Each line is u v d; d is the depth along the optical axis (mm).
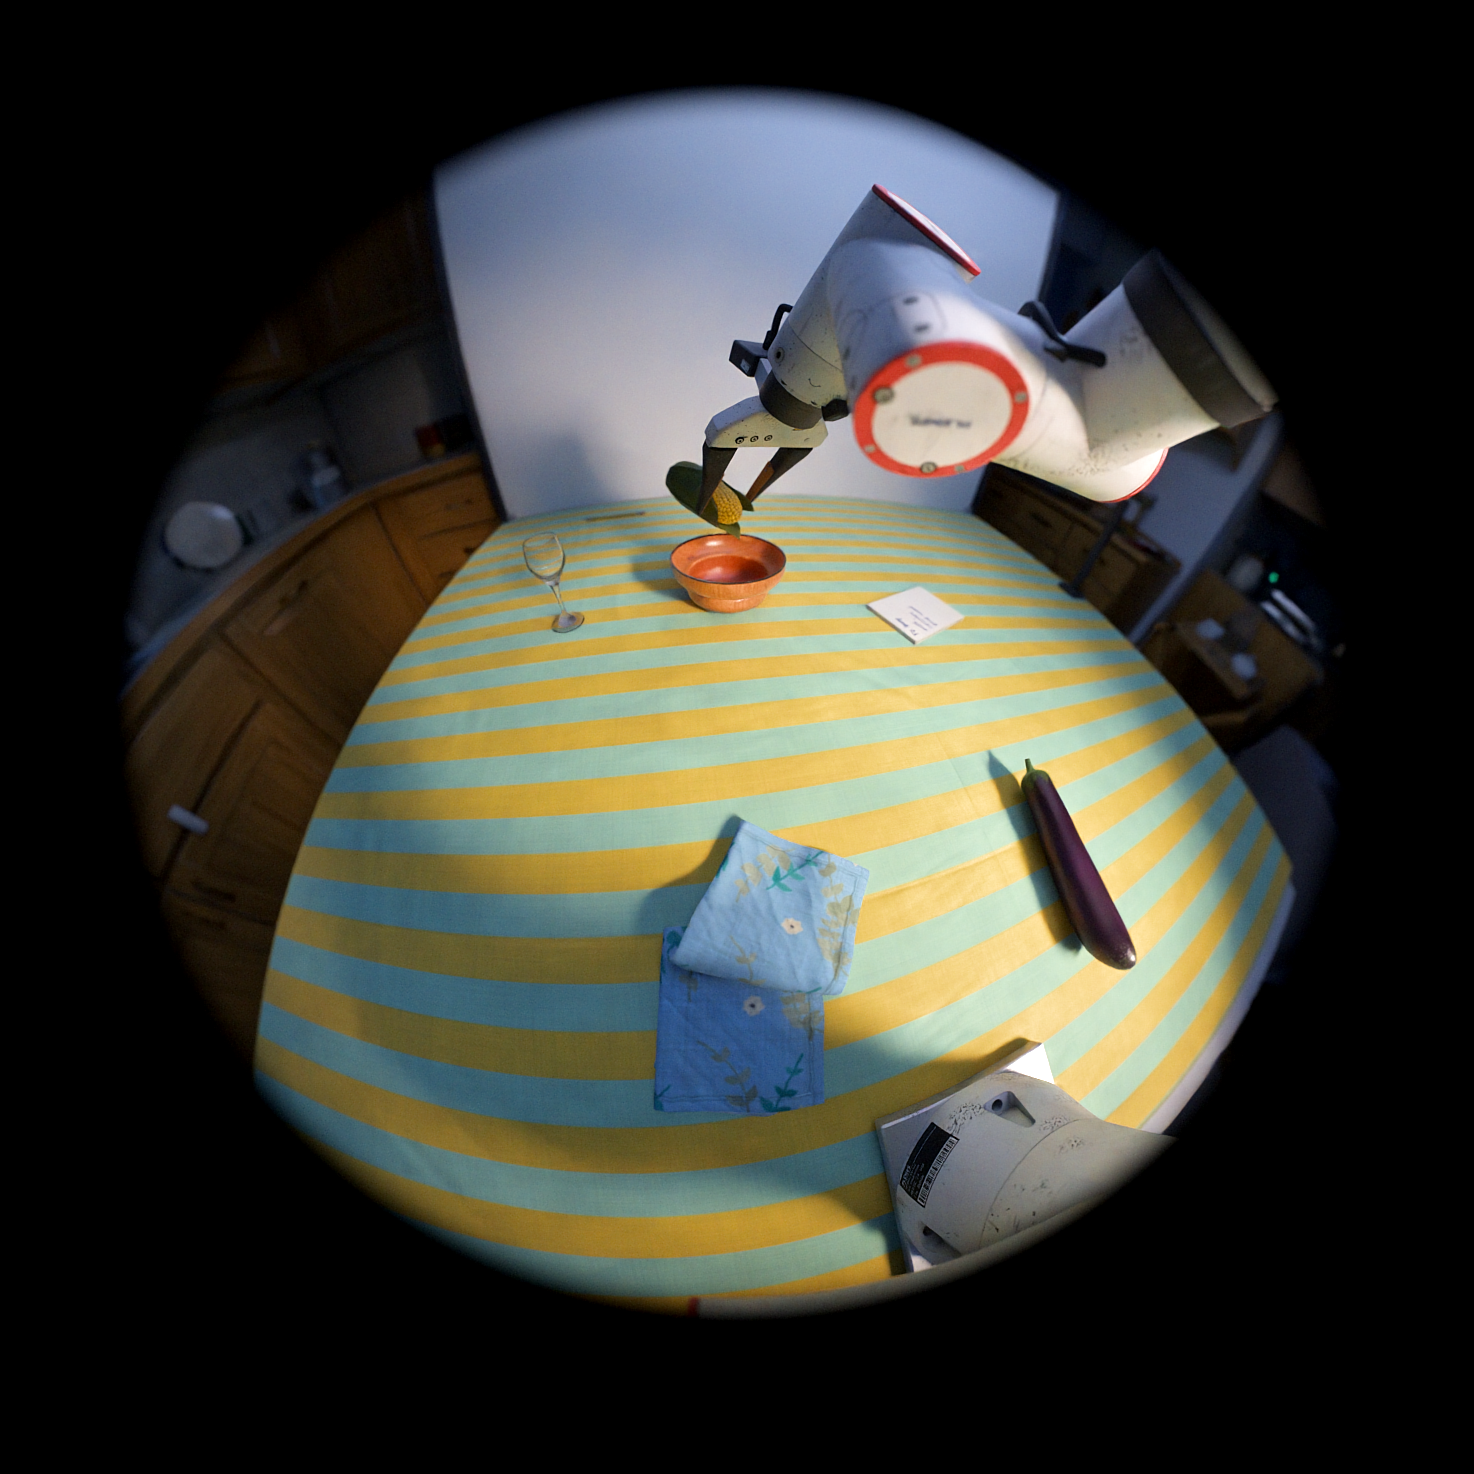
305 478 547
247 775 324
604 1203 88
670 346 543
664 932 213
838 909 232
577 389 576
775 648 431
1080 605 607
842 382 178
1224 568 671
